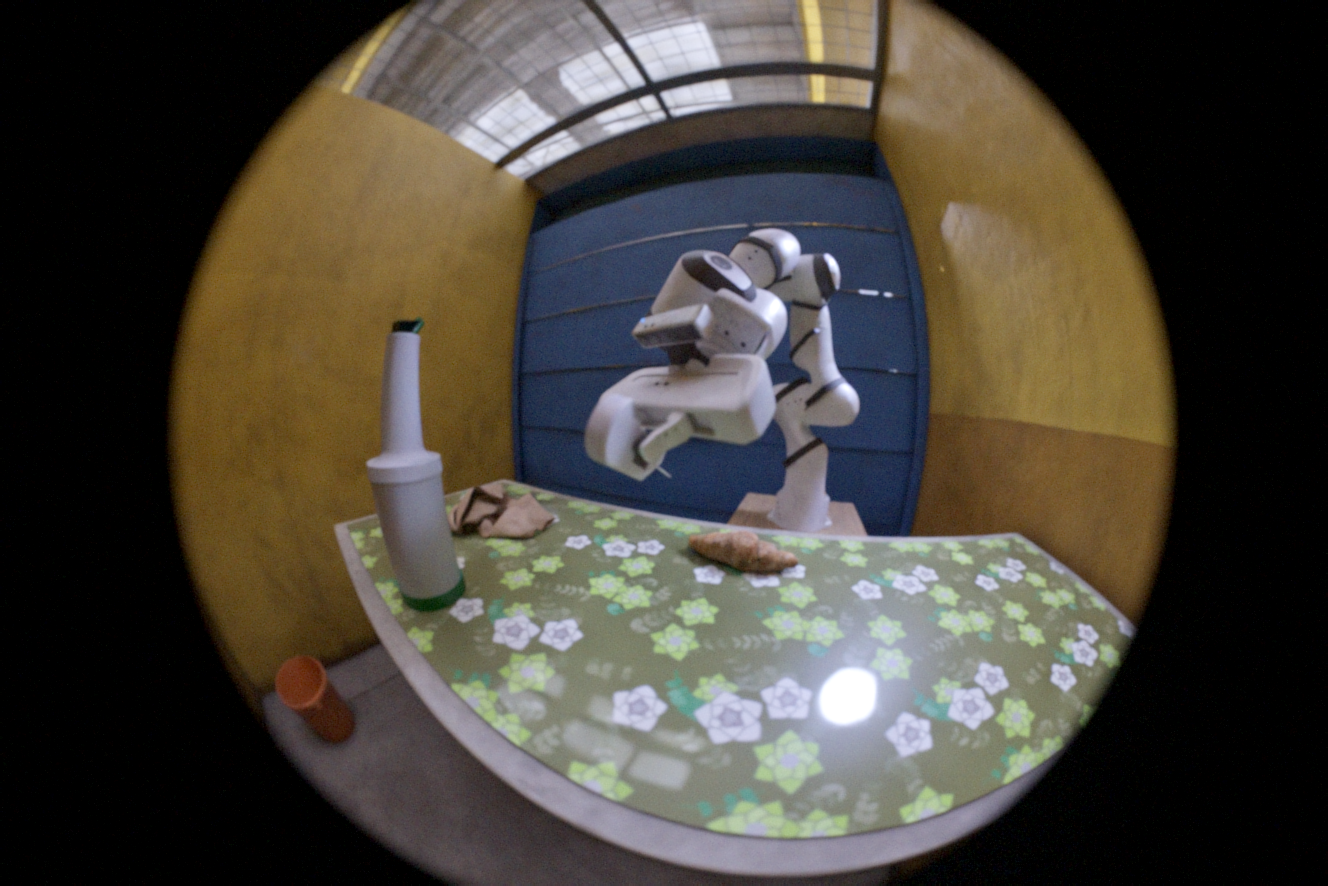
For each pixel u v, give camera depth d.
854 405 0.596
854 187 0.785
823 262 0.500
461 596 0.246
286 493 0.356
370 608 0.165
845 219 0.837
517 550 0.380
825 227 0.883
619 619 0.262
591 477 1.423
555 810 0.054
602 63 1.198
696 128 0.926
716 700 0.161
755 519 0.771
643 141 1.033
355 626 0.521
